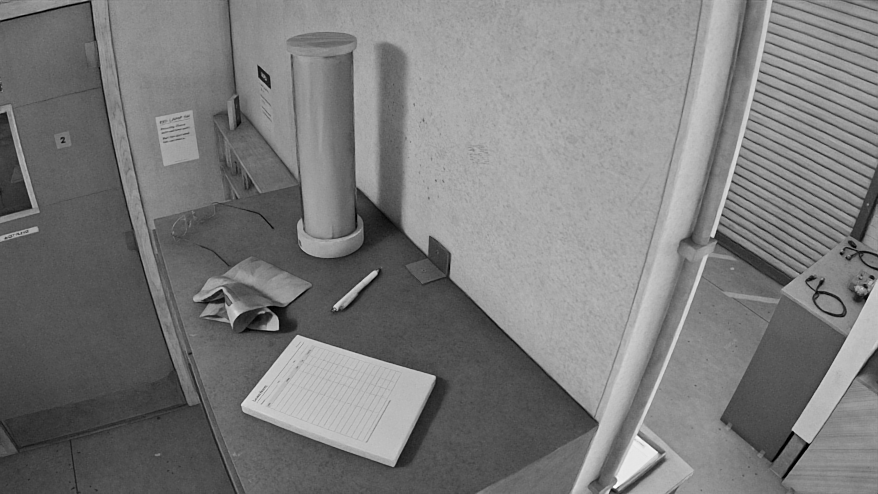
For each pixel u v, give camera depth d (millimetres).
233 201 1175
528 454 659
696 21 453
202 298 867
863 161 2994
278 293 914
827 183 3277
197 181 2258
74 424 2430
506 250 808
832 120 3137
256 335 831
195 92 2086
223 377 752
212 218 1114
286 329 846
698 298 3630
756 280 3800
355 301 910
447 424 701
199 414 2705
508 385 761
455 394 746
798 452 2222
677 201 540
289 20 1411
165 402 2668
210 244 1034
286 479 616
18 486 2137
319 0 1202
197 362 773
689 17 459
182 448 2505
